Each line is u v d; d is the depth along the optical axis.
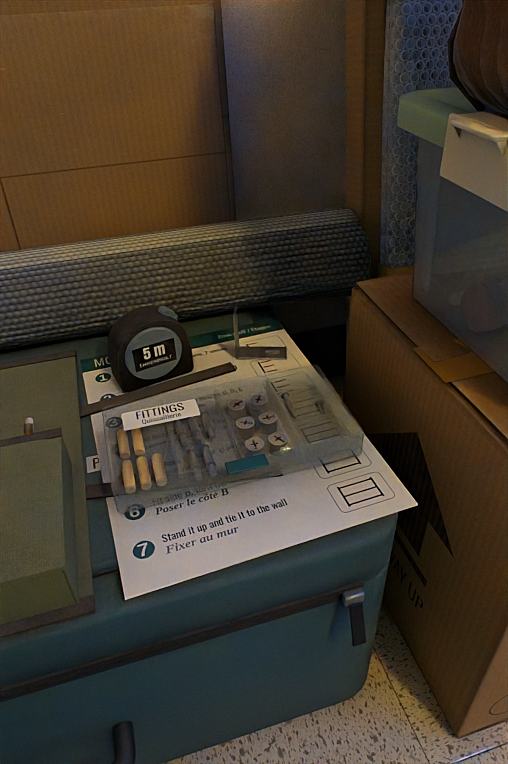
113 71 0.600
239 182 0.738
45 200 0.644
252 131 0.705
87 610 0.338
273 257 0.593
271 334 0.586
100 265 0.558
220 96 0.643
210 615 0.383
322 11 0.650
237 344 0.547
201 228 0.604
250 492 0.414
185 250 0.578
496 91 0.352
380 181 0.637
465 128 0.330
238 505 0.404
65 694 0.388
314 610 0.420
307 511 0.398
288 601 0.402
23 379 0.530
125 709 0.424
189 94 0.632
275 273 0.595
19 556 0.324
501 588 0.396
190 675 0.423
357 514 0.395
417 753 0.515
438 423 0.435
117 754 0.417
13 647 0.342
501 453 0.365
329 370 0.971
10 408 0.496
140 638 0.375
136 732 0.451
